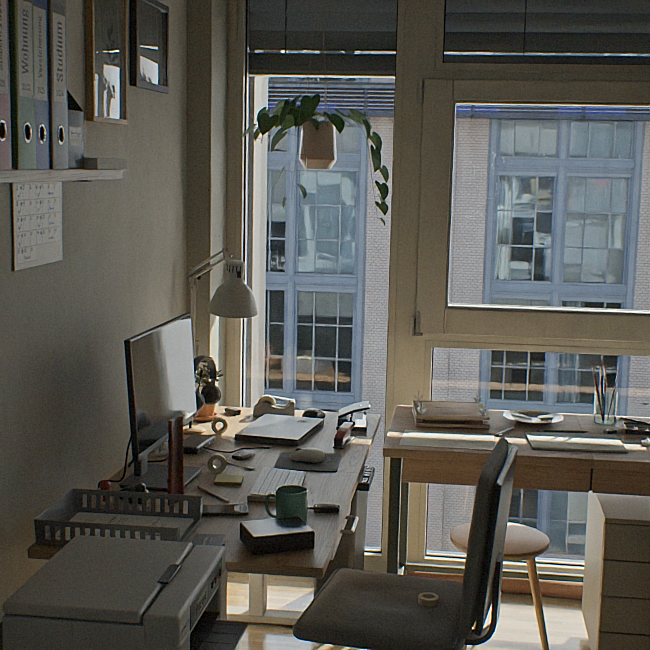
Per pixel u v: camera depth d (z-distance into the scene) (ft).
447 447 11.515
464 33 14.033
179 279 13.175
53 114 6.435
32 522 8.958
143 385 9.579
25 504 8.799
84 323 9.979
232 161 14.124
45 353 9.086
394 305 14.114
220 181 13.796
